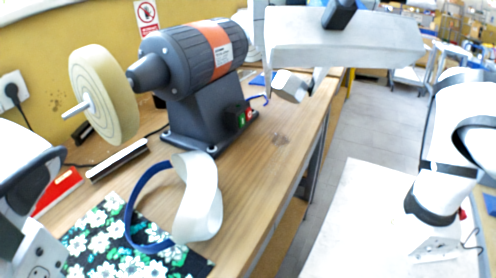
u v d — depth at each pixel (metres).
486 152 0.166
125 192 0.354
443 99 0.278
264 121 0.526
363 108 2.333
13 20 0.303
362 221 0.458
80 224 0.288
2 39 0.306
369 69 2.903
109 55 0.216
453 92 0.249
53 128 0.505
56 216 0.301
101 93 0.213
